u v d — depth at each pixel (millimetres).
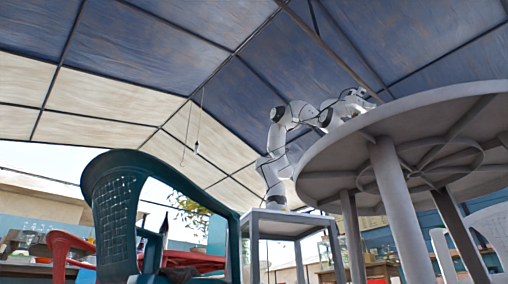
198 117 3839
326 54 2829
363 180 949
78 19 2192
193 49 2802
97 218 956
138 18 2329
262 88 3315
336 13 2554
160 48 2654
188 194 929
